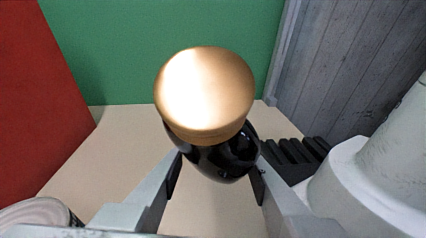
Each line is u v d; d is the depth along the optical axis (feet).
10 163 0.758
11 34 0.774
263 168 0.276
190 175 0.993
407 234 0.393
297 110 1.994
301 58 1.749
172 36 1.443
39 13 0.916
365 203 0.456
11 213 0.464
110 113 1.625
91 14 1.299
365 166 0.506
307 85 1.801
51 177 0.971
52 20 1.299
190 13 1.355
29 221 0.448
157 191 0.216
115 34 1.395
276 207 0.198
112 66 1.545
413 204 0.415
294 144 1.062
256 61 1.642
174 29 1.413
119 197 0.871
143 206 0.180
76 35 1.373
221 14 1.379
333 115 2.116
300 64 1.770
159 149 1.186
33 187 0.862
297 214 0.183
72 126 1.141
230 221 0.770
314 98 1.918
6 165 0.742
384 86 1.938
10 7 0.772
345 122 2.220
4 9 0.748
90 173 1.003
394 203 0.441
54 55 1.007
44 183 0.924
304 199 0.695
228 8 1.359
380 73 1.824
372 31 1.538
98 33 1.379
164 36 1.437
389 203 0.447
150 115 1.594
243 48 1.557
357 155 0.563
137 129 1.396
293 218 0.168
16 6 0.798
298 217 0.169
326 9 1.412
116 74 1.592
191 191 0.902
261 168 0.276
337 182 0.528
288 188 0.226
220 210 0.814
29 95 0.851
